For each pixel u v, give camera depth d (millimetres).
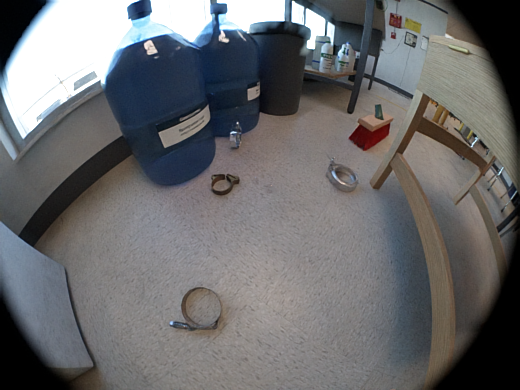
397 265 240
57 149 276
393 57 1700
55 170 291
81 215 351
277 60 503
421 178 416
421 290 179
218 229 338
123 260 275
